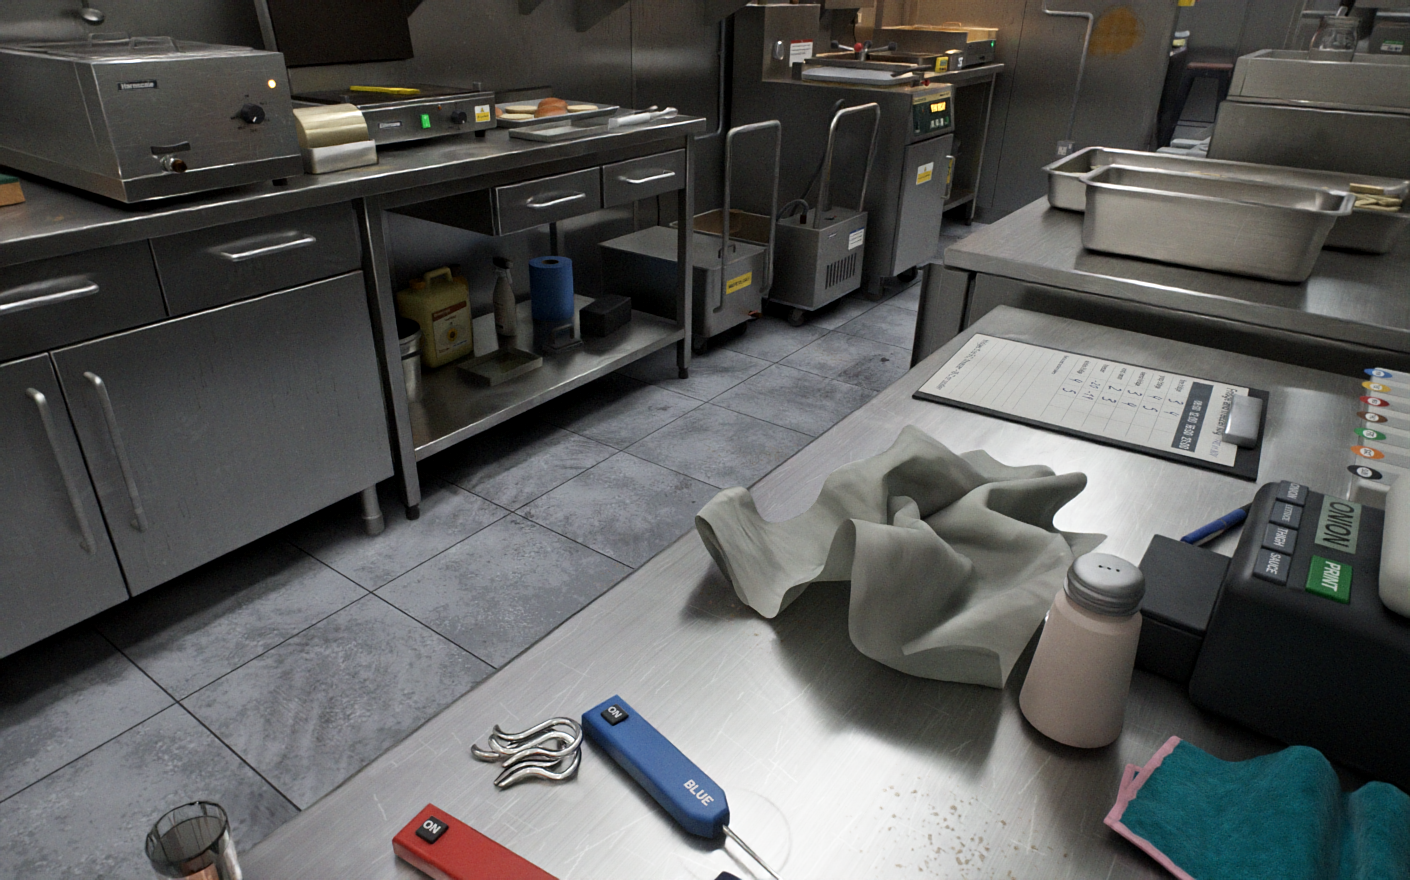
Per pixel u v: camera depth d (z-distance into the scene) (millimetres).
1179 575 592
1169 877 441
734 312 3430
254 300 1850
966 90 5202
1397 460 771
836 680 563
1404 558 459
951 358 1036
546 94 3189
